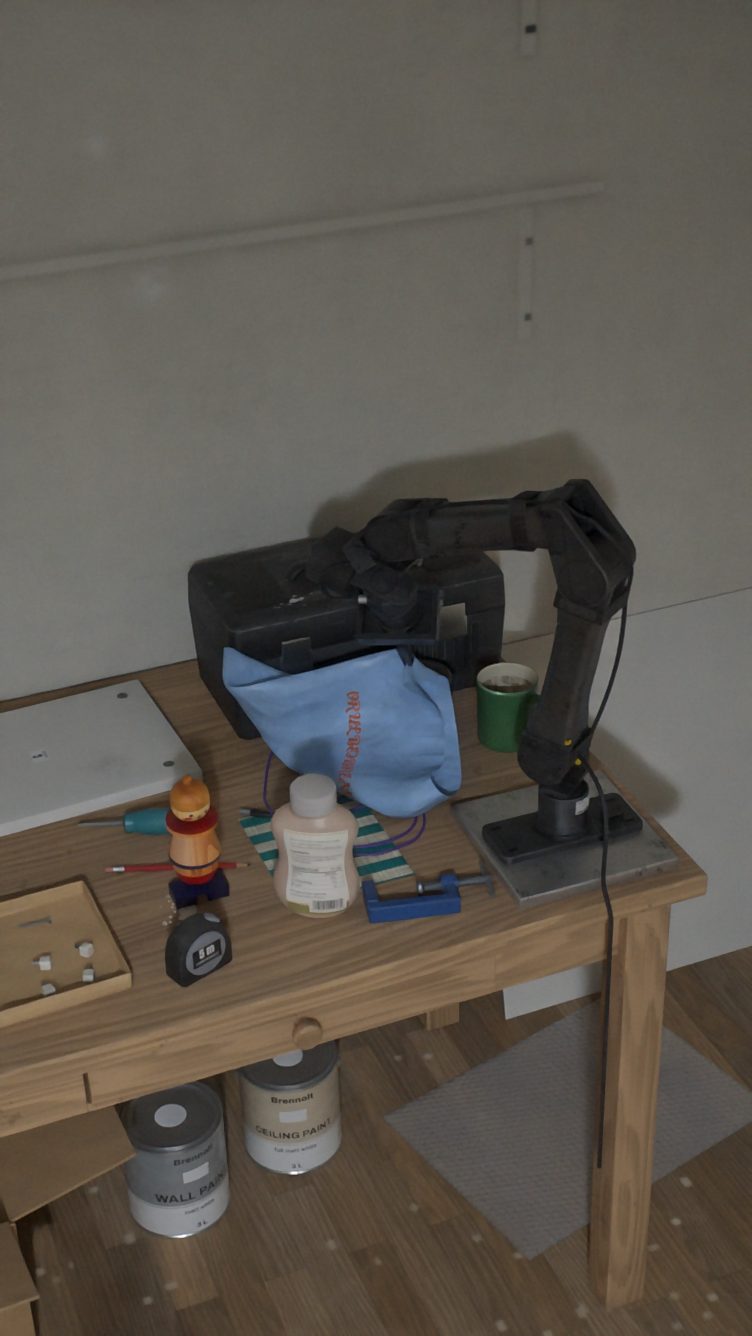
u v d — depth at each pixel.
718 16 2.501
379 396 2.577
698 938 3.173
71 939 2.084
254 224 2.387
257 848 2.230
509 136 2.466
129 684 2.548
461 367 2.606
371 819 2.277
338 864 2.063
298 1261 2.636
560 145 2.502
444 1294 2.578
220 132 2.312
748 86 2.570
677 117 2.550
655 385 2.748
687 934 3.162
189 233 2.359
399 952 2.055
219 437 2.512
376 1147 2.827
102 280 2.344
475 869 2.185
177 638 2.637
